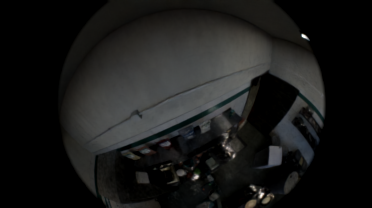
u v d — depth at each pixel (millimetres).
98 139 454
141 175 751
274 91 1192
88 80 218
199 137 894
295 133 690
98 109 360
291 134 830
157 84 518
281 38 416
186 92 623
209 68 612
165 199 1022
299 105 590
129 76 397
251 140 1973
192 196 1110
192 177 1090
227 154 1304
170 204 877
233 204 530
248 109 2955
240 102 1198
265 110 1638
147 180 768
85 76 185
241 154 1769
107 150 589
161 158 756
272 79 1131
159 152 821
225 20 370
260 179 892
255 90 3761
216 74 676
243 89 1018
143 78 450
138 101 519
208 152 1450
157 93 556
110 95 382
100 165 380
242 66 753
